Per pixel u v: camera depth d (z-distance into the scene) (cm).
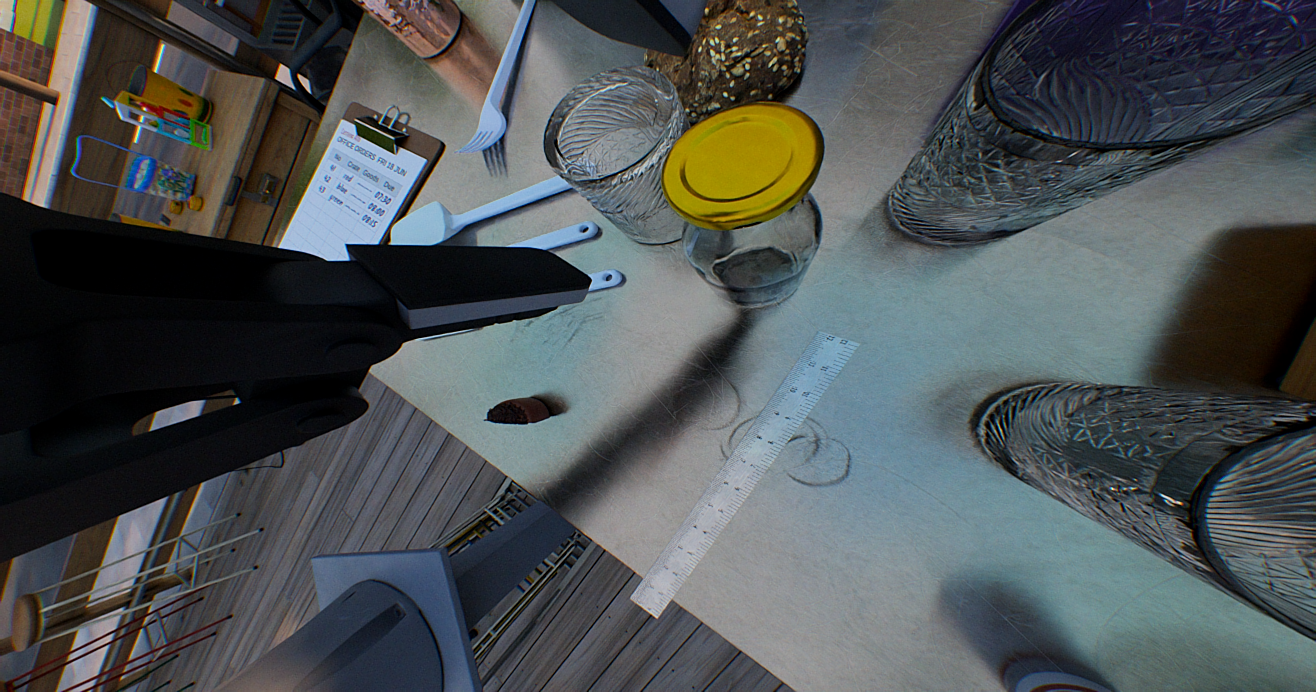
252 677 33.3
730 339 21.6
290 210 44.8
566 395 26.3
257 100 110.4
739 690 99.6
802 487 19.6
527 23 29.9
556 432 26.5
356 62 40.4
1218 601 13.6
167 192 121.0
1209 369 14.0
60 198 123.2
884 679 17.7
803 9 20.9
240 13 124.0
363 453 176.0
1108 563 14.8
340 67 104.8
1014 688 15.8
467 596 50.1
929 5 18.4
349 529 177.4
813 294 19.9
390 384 34.8
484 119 30.5
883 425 18.2
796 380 19.9
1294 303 13.2
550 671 125.2
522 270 6.2
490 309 5.4
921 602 17.2
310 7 116.2
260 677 33.1
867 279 18.9
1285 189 13.5
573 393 26.1
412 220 32.3
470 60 32.5
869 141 19.2
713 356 22.0
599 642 118.0
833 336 19.3
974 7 17.6
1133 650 14.4
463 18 33.2
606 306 25.3
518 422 24.4
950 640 16.7
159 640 266.7
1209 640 13.6
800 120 7.8
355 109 39.4
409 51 36.4
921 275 17.9
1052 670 15.3
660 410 23.2
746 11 18.6
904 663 17.4
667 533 22.6
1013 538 16.0
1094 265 15.4
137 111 108.1
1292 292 13.3
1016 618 15.9
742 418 21.1
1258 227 13.7
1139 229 14.9
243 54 135.1
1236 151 14.0
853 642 18.3
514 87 30.1
